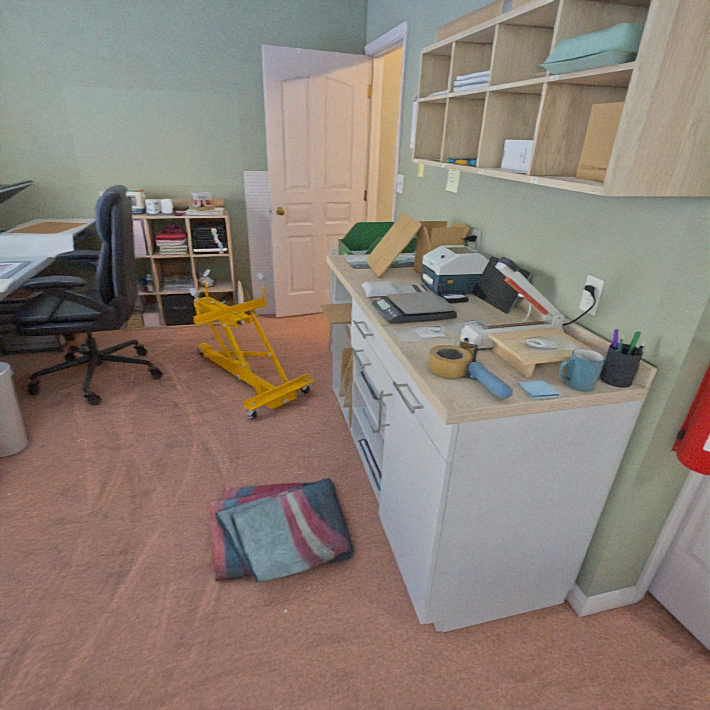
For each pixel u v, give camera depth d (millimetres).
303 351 3399
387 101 3649
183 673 1363
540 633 1507
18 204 3349
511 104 1383
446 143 1670
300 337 3631
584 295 1427
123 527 1853
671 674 1403
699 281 1068
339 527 1773
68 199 3413
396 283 1988
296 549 1672
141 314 3654
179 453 2287
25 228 3028
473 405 1097
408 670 1390
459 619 1489
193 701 1297
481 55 1565
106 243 2446
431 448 1234
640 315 1236
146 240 3474
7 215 3363
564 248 1505
